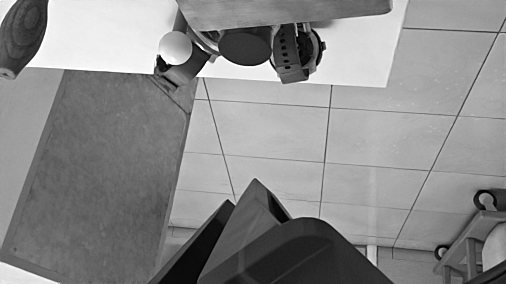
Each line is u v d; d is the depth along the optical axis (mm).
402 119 1998
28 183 1104
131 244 1353
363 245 3304
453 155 2187
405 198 2615
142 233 1395
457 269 2967
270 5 251
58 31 543
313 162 2399
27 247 1082
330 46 510
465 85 1770
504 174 2275
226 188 2784
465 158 2197
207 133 2284
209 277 104
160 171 1494
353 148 2240
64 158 1196
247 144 2326
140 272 1369
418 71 1736
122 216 1337
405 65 1717
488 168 2247
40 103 1208
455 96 1831
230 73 570
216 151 2423
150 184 1449
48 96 1207
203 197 2934
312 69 471
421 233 3002
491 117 1914
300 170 2487
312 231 94
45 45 567
